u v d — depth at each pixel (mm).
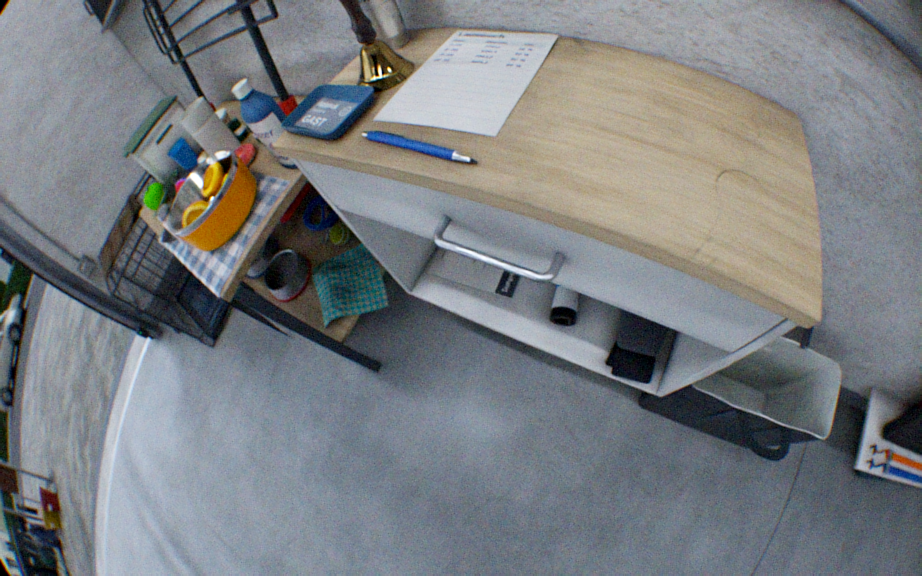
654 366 659
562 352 717
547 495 867
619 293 352
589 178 273
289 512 971
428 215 407
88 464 1259
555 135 299
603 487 840
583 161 281
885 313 332
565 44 362
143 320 1389
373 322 1197
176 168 748
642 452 853
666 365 650
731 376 838
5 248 423
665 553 700
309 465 1033
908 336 291
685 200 247
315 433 1077
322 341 828
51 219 710
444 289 832
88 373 1601
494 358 1063
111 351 1576
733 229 228
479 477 928
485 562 812
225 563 897
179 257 618
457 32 418
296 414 1118
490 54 376
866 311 379
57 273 795
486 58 373
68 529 1026
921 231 168
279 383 1181
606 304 736
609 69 328
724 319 281
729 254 221
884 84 112
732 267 217
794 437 490
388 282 1247
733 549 628
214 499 1029
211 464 1097
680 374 523
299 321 735
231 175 517
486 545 836
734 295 243
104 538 977
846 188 270
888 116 135
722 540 657
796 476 650
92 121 766
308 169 443
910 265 221
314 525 940
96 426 1365
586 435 914
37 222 627
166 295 1427
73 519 1072
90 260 973
